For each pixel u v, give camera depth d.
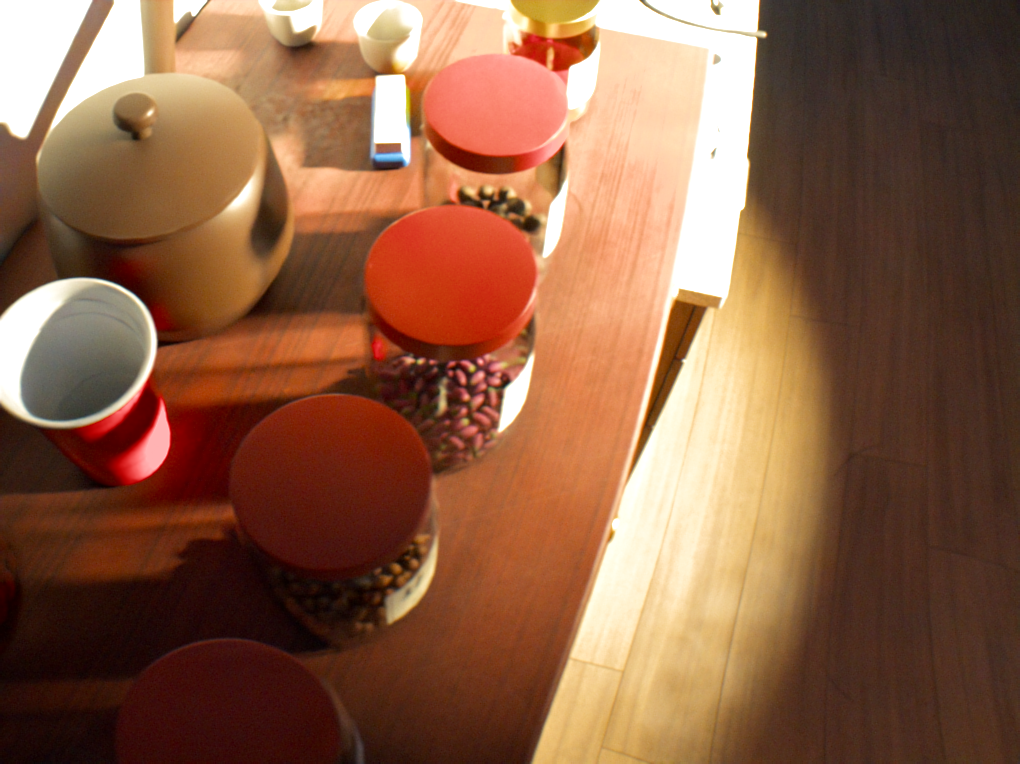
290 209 0.606
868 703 1.107
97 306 0.512
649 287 0.582
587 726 1.176
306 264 0.643
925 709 1.086
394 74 0.790
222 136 0.563
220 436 0.541
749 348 1.721
